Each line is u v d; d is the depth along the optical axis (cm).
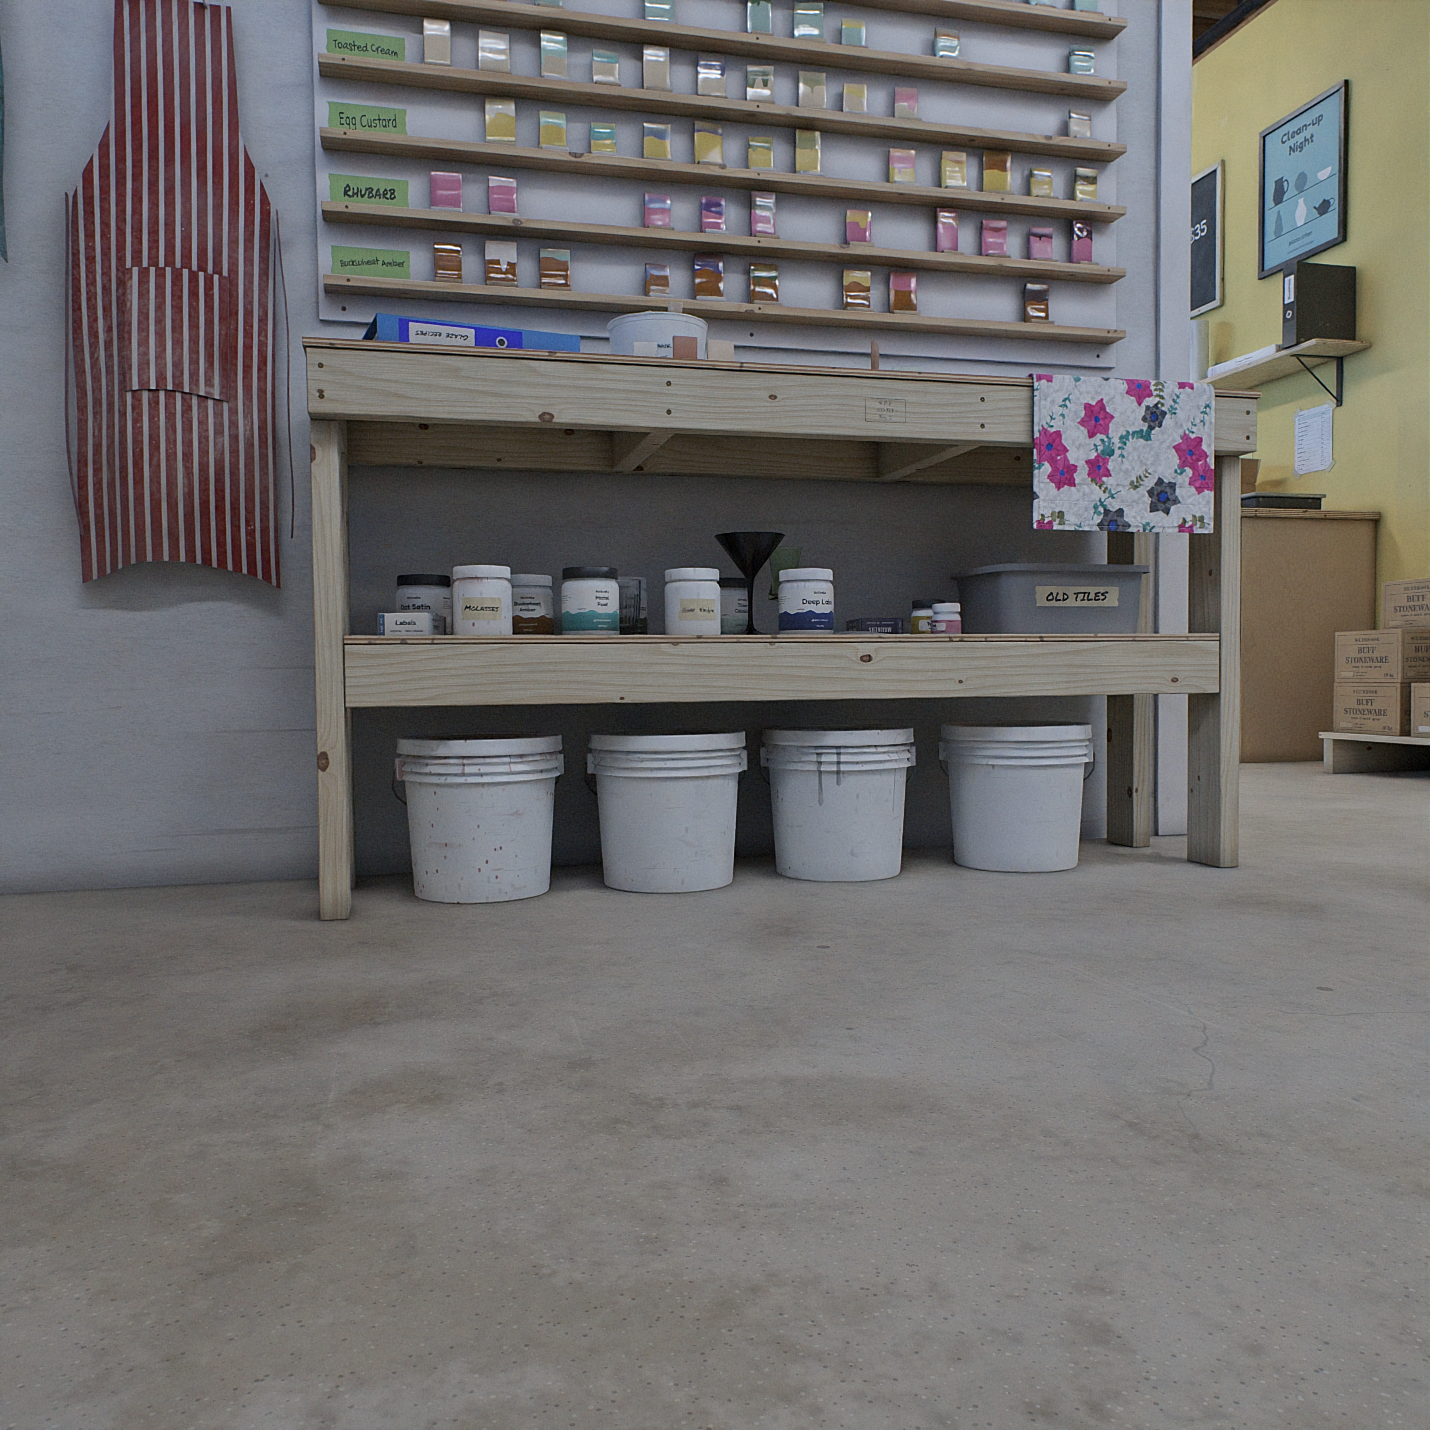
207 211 191.3
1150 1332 61.6
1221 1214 74.7
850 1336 61.4
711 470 212.9
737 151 215.6
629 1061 105.1
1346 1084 97.7
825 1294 65.6
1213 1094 95.6
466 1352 60.3
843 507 224.2
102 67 190.7
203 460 191.2
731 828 190.7
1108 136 234.1
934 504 228.8
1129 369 238.3
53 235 189.7
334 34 198.0
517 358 167.3
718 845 187.4
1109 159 232.9
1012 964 138.2
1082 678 195.2
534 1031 114.2
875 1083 98.8
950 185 221.5
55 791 192.3
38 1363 59.9
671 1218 74.8
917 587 228.4
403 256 201.8
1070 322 233.3
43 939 157.0
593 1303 64.9
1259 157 485.0
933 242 225.7
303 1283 67.4
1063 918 163.3
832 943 149.7
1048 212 228.7
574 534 211.7
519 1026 115.9
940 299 226.4
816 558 223.2
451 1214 75.7
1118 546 229.2
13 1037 114.3
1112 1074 100.5
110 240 187.9
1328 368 454.0
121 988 131.8
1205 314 521.7
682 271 213.8
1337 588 429.8
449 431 201.3
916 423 182.2
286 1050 109.3
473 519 207.3
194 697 197.0
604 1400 56.2
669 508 215.9
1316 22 457.2
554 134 205.4
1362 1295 65.0
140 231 188.4
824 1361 59.2
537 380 167.7
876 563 226.2
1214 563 202.5
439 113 202.6
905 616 228.0
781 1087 98.1
